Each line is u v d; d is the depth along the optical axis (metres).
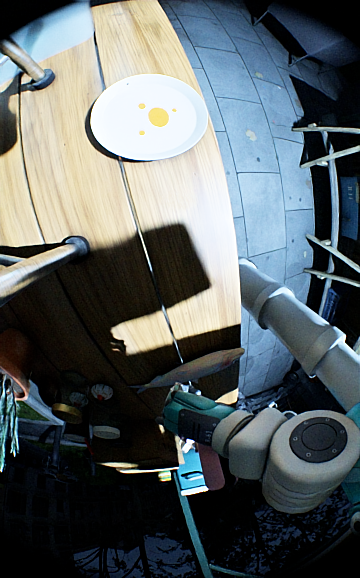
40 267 0.096
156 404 0.367
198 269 0.230
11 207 0.130
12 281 0.066
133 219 0.185
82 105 0.098
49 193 0.142
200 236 0.210
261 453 0.061
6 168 0.102
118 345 0.258
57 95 0.075
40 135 0.100
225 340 0.305
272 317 0.368
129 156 0.139
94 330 0.237
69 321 0.221
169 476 0.524
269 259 1.202
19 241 0.154
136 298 0.229
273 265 1.235
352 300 1.279
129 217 0.182
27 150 0.104
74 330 0.229
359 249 1.053
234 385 0.401
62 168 0.134
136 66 0.079
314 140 0.777
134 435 0.359
